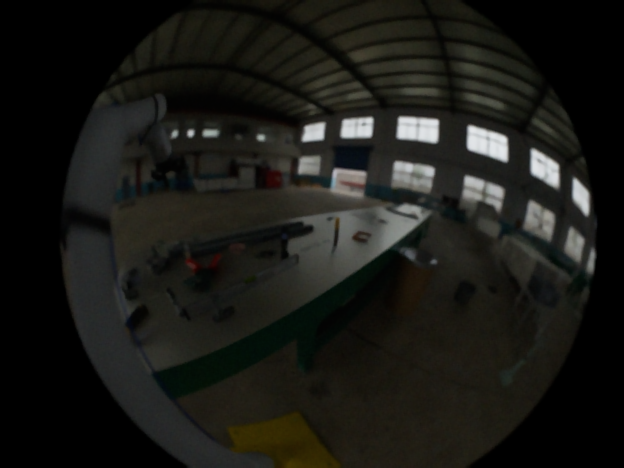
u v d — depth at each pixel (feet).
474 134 23.953
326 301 2.347
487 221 12.776
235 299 1.750
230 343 1.177
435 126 30.208
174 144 26.272
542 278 2.868
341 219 6.066
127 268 1.379
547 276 2.684
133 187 21.906
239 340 1.269
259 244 3.303
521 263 4.995
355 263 3.043
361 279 3.182
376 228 5.497
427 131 32.101
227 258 2.585
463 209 28.408
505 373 1.602
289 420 1.765
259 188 38.433
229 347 1.184
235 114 39.353
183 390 0.709
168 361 0.681
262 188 39.034
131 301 0.950
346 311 4.043
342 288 2.624
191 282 1.709
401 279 4.815
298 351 2.744
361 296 4.679
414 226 6.640
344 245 3.797
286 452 0.881
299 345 2.630
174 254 2.203
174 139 25.647
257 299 1.841
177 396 0.618
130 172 19.539
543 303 2.001
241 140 41.671
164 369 0.584
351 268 2.857
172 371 0.657
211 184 27.972
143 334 0.705
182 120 27.286
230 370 1.228
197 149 32.340
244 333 1.335
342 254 3.345
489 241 12.925
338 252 3.413
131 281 1.139
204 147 33.742
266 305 1.778
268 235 3.544
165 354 0.723
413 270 4.469
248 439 1.079
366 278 3.407
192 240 2.954
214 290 1.791
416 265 4.376
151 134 0.568
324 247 3.569
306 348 2.512
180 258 2.227
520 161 16.321
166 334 0.922
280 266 2.427
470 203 26.746
